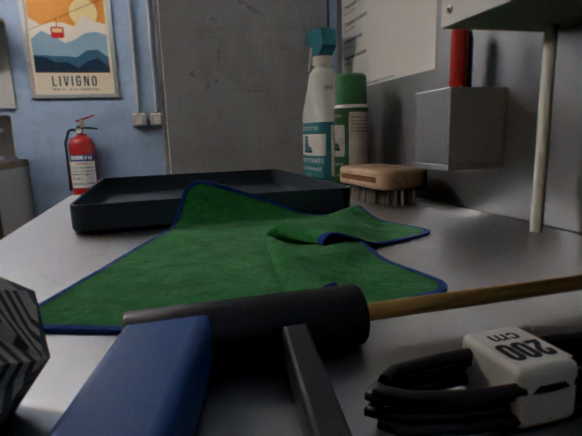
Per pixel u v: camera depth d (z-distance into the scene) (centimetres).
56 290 28.0
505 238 37.6
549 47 36.5
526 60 42.4
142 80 289.2
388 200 55.8
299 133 96.7
